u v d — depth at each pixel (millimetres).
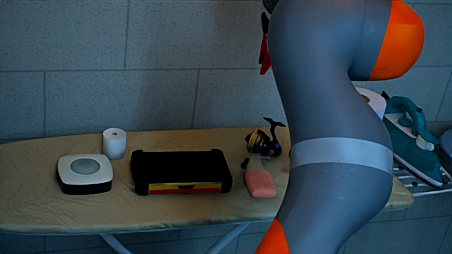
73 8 1692
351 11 927
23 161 1619
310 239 824
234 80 1933
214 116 1977
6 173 1571
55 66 1758
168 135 1803
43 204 1493
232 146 1797
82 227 1451
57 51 1738
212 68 1892
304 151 889
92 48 1761
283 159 1775
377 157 872
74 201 1516
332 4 929
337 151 864
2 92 1753
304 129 899
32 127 1829
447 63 2121
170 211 1530
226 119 1994
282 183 1681
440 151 2310
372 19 928
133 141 1756
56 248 2062
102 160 1603
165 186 1563
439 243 2559
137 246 2149
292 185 888
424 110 2194
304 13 927
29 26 1684
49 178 1576
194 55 1855
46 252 2059
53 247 2057
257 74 1944
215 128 1869
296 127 914
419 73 2110
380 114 1590
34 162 1622
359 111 890
